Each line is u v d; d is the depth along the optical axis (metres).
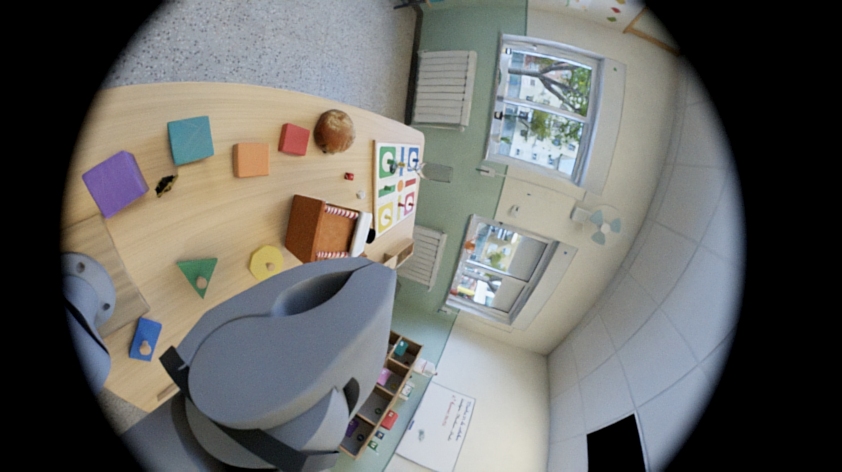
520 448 1.010
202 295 0.187
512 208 1.620
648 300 0.706
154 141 0.082
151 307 0.112
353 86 1.010
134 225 0.085
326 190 0.402
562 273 1.591
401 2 0.843
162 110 0.074
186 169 0.135
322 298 0.098
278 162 0.269
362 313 0.071
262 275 0.295
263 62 0.468
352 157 0.439
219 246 0.214
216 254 0.211
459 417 1.406
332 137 0.307
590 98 0.859
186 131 0.100
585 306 1.534
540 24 0.677
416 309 2.862
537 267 1.810
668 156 0.525
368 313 0.072
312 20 0.500
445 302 2.504
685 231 0.419
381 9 0.765
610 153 0.923
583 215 1.243
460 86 1.268
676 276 0.470
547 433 1.074
